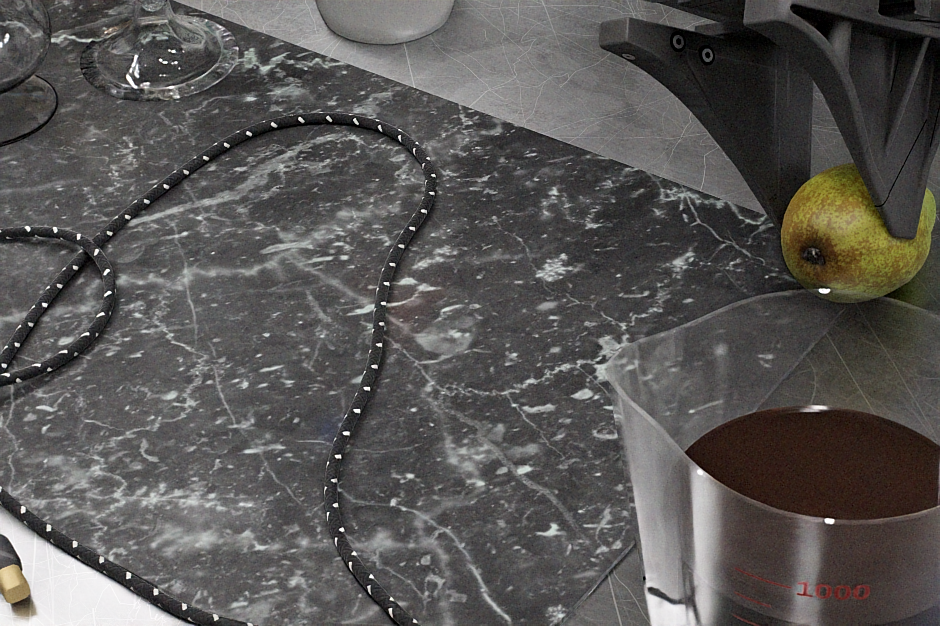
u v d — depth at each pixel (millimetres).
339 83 1008
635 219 914
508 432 806
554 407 817
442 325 859
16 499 784
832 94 792
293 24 1058
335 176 946
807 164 878
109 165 958
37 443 808
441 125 977
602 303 868
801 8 765
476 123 977
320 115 977
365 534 764
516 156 955
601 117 983
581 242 902
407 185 939
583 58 1025
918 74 819
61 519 775
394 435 807
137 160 960
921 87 821
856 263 825
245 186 942
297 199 933
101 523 773
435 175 940
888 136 810
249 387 831
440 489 782
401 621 725
